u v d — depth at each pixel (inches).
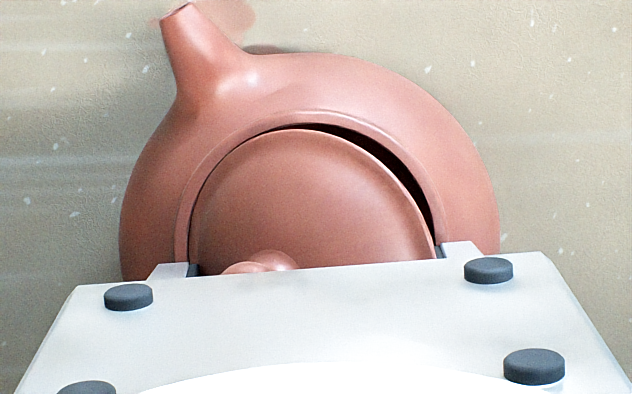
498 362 5.17
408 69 11.69
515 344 5.35
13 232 11.70
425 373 3.38
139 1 11.68
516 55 11.70
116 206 11.70
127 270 10.37
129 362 5.50
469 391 3.31
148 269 10.04
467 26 11.69
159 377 5.30
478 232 10.11
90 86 11.69
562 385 4.89
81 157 11.69
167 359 5.50
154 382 5.25
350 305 6.01
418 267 6.50
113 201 11.70
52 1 11.68
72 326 6.02
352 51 11.69
